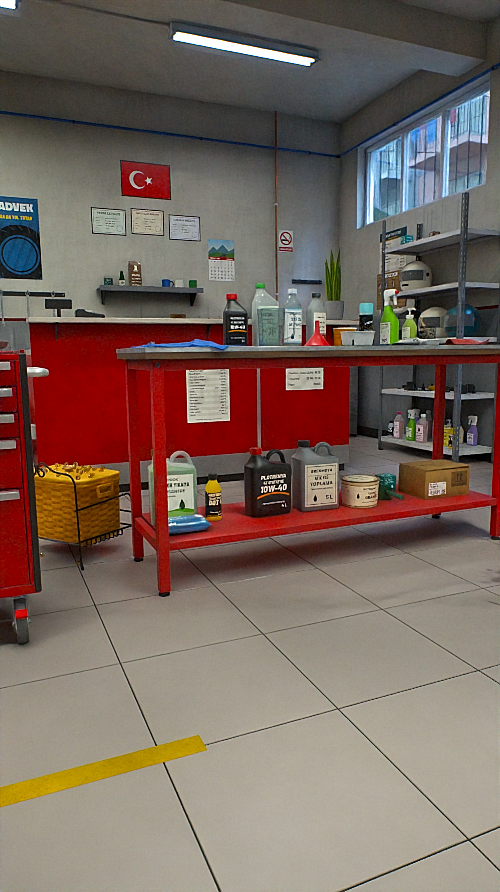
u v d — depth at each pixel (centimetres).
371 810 117.2
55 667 172.8
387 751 134.5
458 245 499.3
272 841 110.0
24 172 536.4
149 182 579.0
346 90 568.2
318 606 212.1
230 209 613.8
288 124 625.7
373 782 124.8
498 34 448.3
